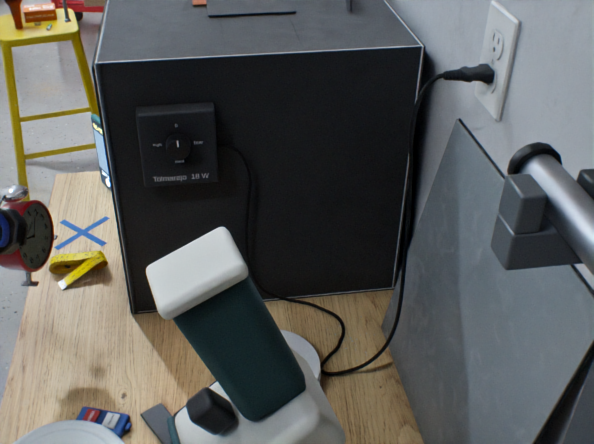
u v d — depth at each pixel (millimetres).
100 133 1295
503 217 393
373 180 1003
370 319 1073
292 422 375
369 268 1097
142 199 965
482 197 790
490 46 754
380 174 999
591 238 347
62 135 3127
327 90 912
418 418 906
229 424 388
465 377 795
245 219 994
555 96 641
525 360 683
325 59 886
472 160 820
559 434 682
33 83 3590
